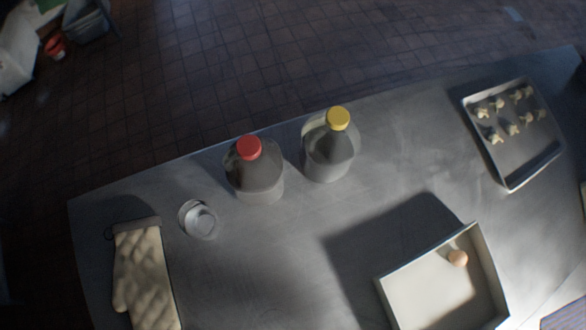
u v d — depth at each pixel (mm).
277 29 2100
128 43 2097
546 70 925
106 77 1984
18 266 1466
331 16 2155
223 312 648
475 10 2292
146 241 666
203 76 1956
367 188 752
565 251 662
